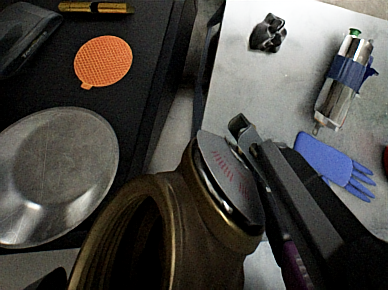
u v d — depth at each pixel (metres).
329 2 1.438
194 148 0.060
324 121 0.274
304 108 0.306
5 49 0.181
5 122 0.200
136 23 0.254
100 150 0.214
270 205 0.191
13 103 0.204
